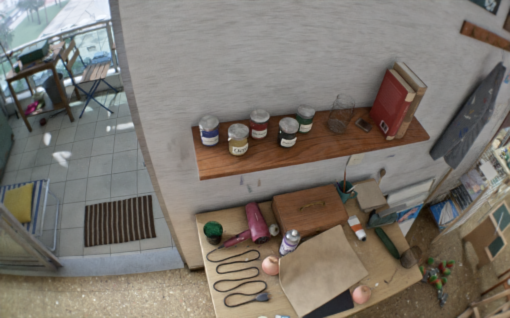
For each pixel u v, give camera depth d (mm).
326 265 1116
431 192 2091
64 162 2317
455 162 1371
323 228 1189
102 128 2646
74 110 2807
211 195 1208
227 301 999
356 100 1000
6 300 1302
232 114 904
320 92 927
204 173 777
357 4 696
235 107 886
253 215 1190
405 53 875
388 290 1040
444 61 947
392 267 1115
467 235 1992
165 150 941
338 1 680
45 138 2493
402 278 1076
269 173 1197
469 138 1236
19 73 1982
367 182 1418
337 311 983
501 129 1816
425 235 2094
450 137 1311
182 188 1121
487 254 1701
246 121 924
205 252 1131
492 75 968
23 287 1444
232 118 917
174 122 863
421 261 1930
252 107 904
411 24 779
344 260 1134
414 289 1768
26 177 2136
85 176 2244
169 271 1807
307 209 1207
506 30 835
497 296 1242
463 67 1002
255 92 861
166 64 707
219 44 707
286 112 958
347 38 783
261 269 1101
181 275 1798
